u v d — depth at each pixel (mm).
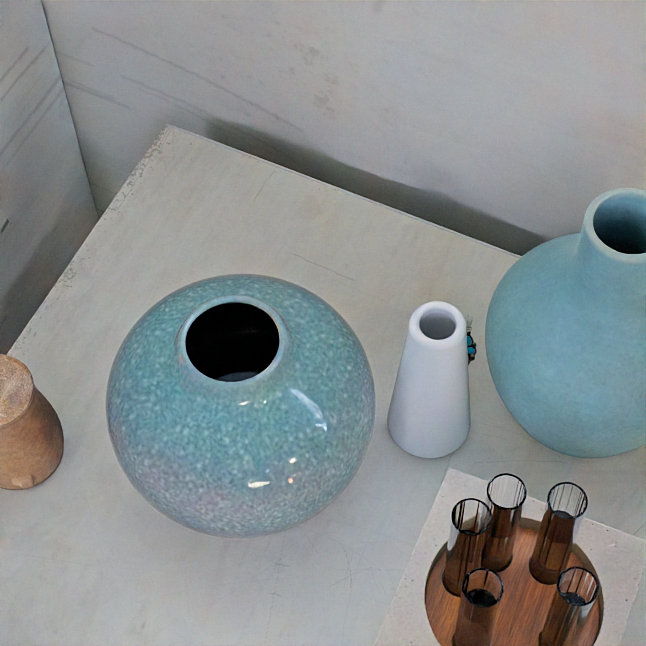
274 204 1252
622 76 1066
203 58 1287
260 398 982
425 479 1111
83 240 1600
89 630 1054
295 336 1009
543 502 1005
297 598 1063
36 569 1079
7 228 1426
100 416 1146
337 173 1336
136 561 1081
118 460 1038
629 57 1047
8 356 1061
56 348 1180
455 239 1228
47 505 1107
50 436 1086
